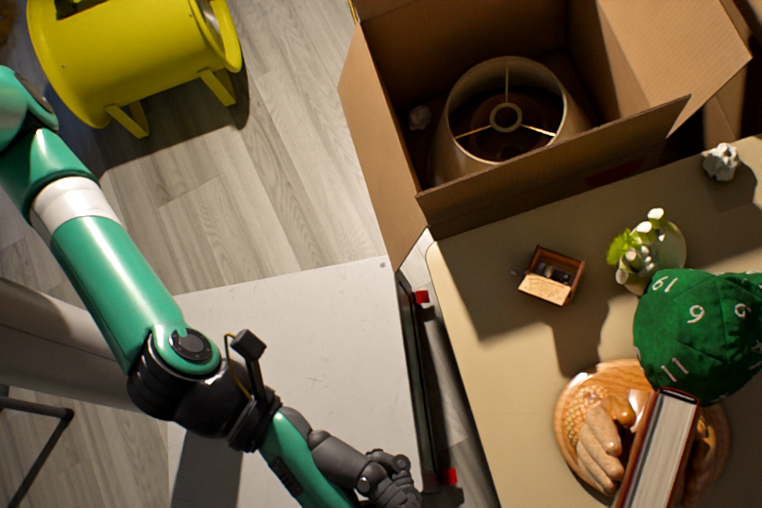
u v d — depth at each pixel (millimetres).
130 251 753
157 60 1807
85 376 980
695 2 992
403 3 1246
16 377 880
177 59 1816
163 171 2049
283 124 2015
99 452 1840
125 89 1860
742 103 1351
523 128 1481
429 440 1580
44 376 915
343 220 1892
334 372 1465
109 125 2135
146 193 2039
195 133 2065
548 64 1511
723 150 969
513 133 1482
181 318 713
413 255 1824
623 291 973
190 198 2005
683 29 1019
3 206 2128
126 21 1756
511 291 1003
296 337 1503
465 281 1021
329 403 1448
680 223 984
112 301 710
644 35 1088
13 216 2110
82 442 1857
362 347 1468
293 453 676
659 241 896
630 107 1198
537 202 1159
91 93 1843
